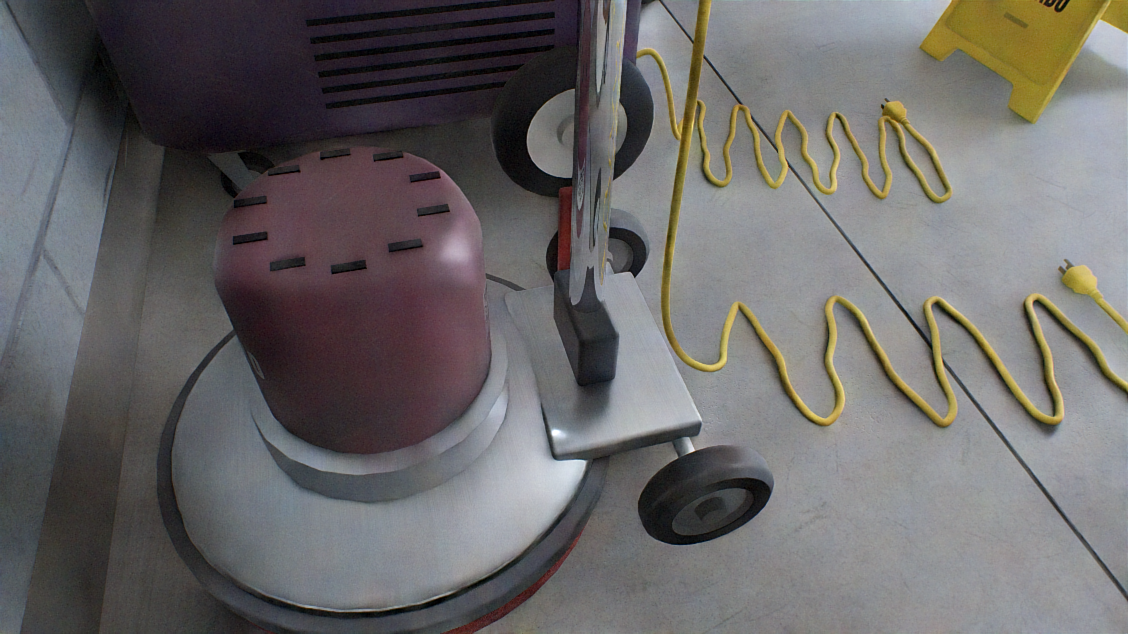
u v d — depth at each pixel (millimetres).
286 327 545
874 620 723
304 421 629
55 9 907
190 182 1154
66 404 749
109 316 889
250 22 889
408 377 597
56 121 851
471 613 652
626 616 721
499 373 723
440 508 676
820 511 799
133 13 850
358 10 912
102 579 733
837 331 973
